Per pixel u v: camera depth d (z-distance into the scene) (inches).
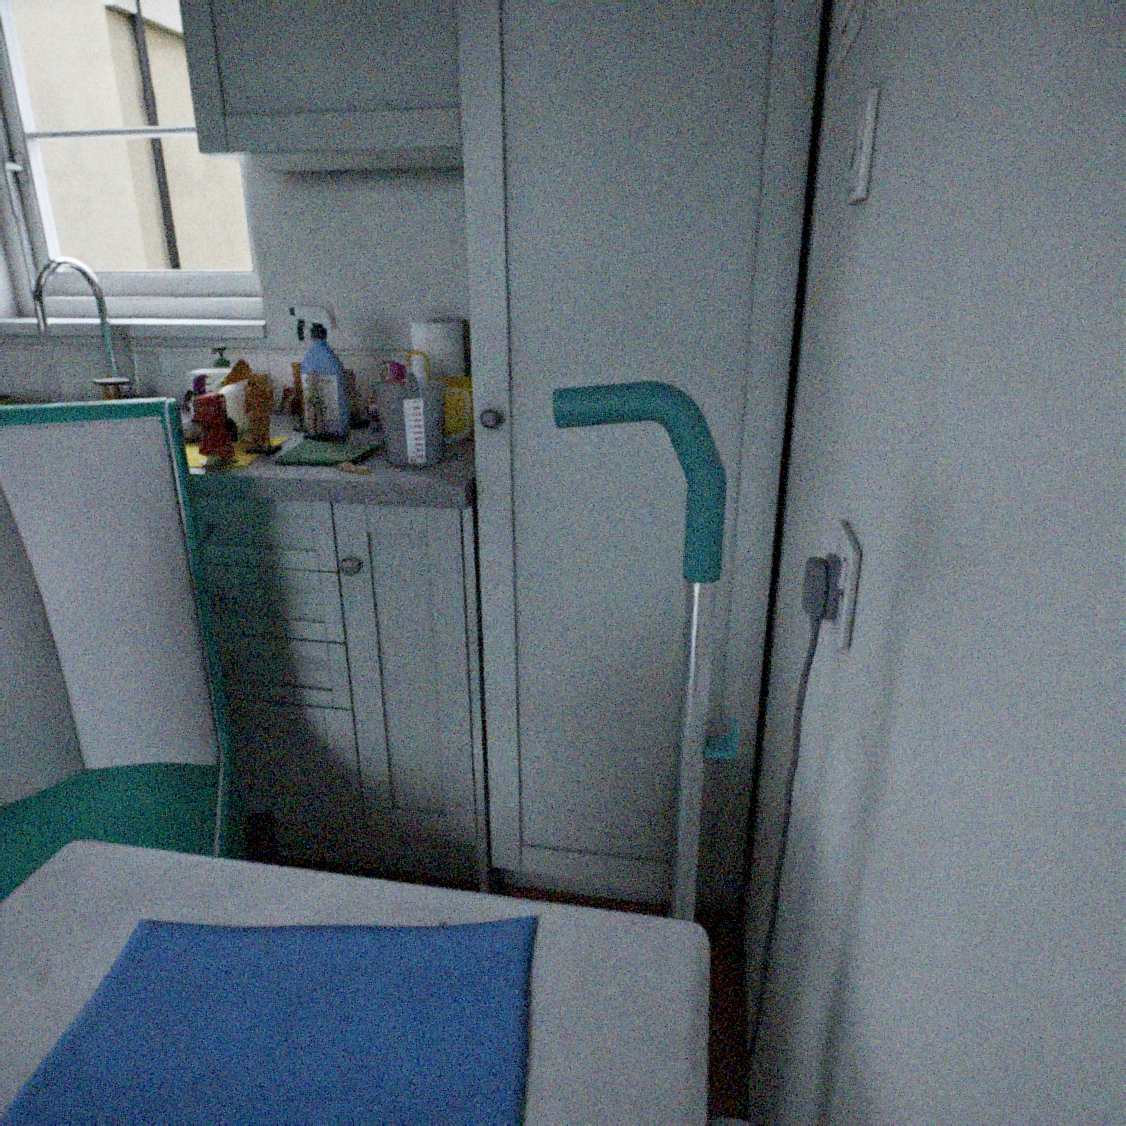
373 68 56.61
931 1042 15.32
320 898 21.79
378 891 22.03
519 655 58.52
